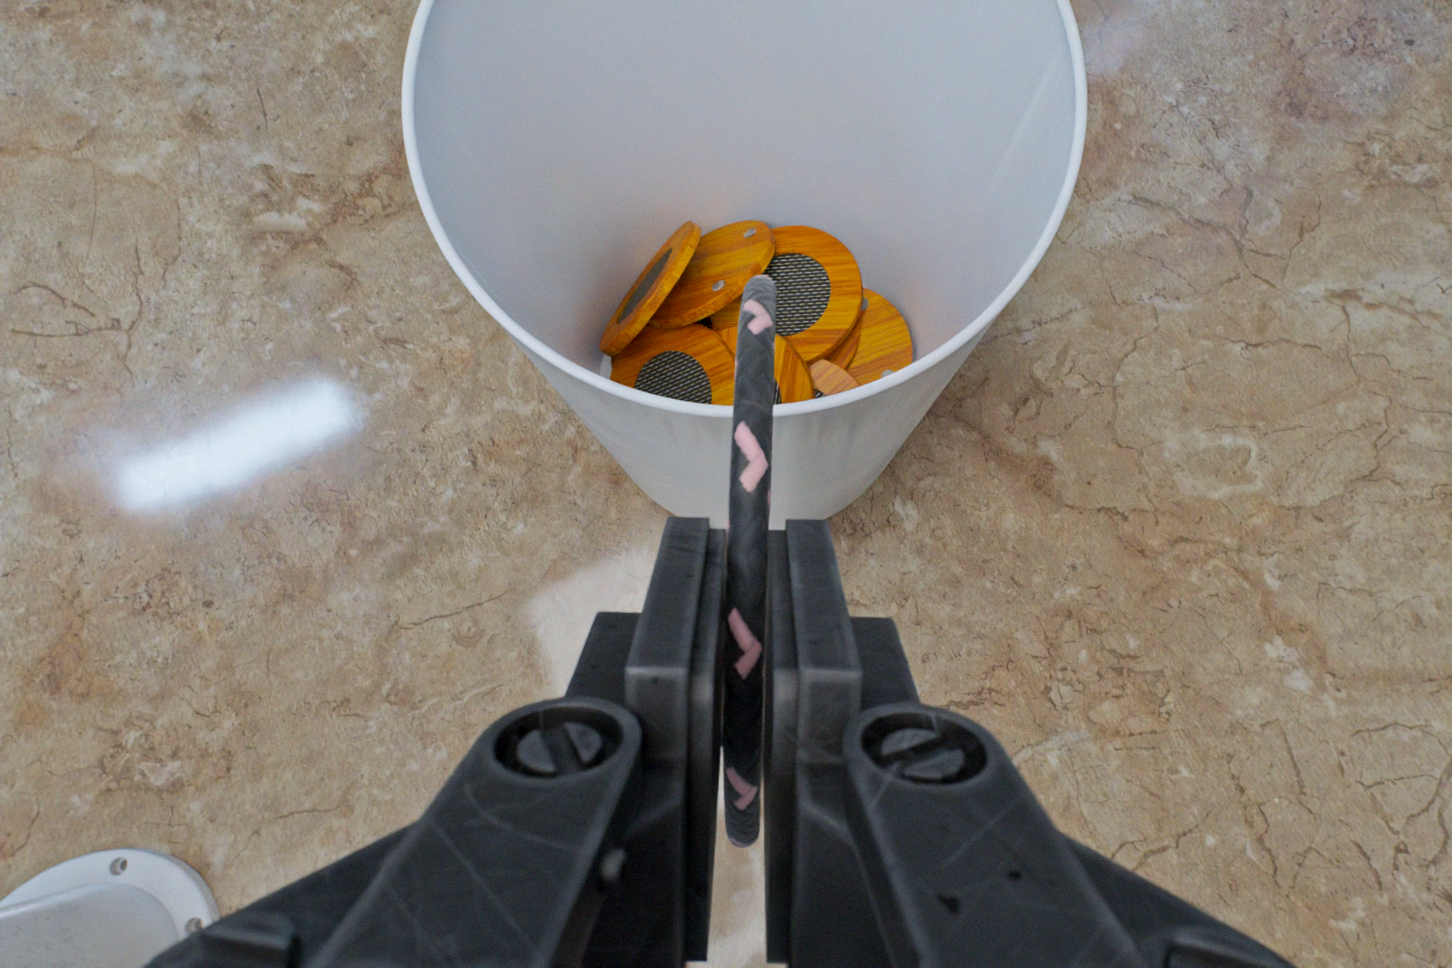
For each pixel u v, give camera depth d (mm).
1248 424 633
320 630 601
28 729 588
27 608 606
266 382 642
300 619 603
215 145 686
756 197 616
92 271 662
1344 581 606
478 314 655
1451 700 589
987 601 603
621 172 545
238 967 57
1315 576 607
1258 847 568
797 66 504
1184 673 592
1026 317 653
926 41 448
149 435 633
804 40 487
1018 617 601
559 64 451
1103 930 54
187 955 58
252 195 677
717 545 104
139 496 623
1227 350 646
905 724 75
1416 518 616
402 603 605
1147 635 598
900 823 62
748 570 105
